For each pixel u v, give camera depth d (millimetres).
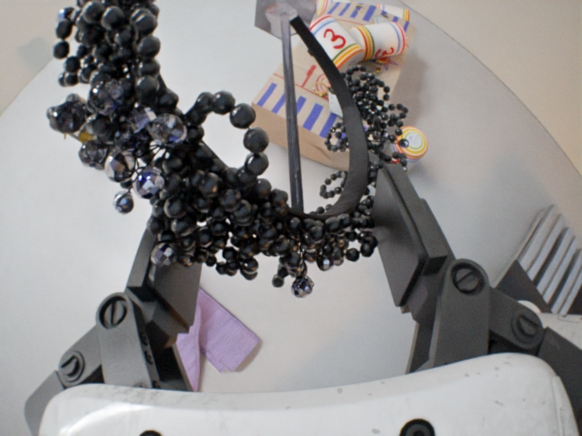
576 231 390
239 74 477
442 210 409
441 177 421
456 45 490
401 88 462
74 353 56
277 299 388
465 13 420
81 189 437
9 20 351
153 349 69
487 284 57
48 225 424
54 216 427
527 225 398
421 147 354
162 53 502
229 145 443
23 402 338
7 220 431
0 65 413
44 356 366
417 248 65
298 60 359
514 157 427
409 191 78
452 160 428
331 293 388
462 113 449
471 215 406
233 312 385
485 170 423
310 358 367
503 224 400
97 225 420
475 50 469
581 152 385
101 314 61
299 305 385
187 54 496
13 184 450
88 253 410
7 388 343
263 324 380
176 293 78
